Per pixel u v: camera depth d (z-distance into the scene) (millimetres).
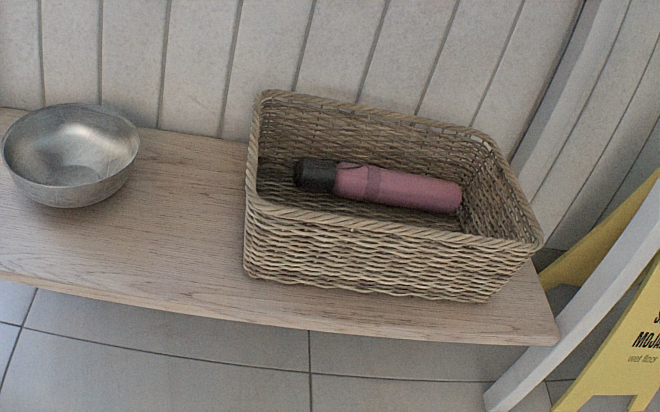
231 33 689
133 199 650
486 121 763
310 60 711
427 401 734
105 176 667
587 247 812
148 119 784
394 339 821
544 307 624
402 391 743
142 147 738
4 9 659
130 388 673
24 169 624
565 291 977
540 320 604
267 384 719
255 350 763
